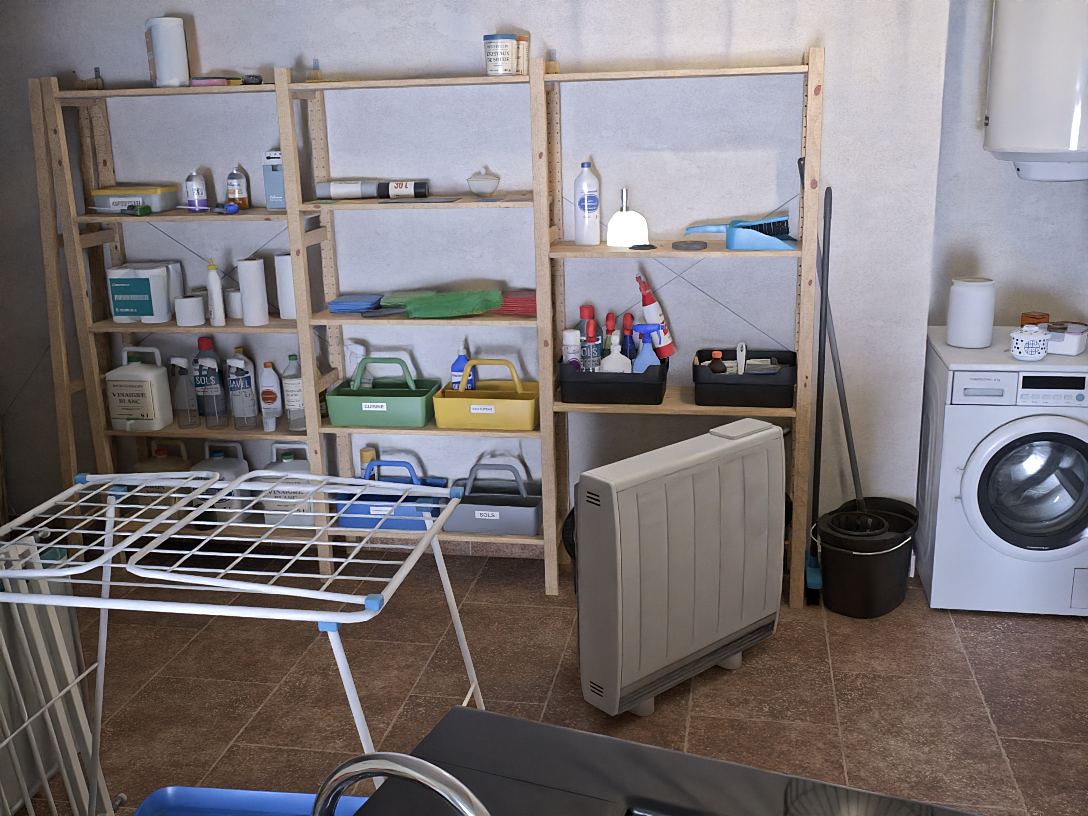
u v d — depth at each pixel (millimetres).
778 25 3425
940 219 4097
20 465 4392
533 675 3235
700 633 3037
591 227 3540
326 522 3852
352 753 2871
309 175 3840
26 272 4150
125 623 3646
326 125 3780
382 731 2966
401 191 3680
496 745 1287
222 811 2308
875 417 3704
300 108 3780
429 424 3755
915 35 3361
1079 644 3321
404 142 3746
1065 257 4053
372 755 818
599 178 3657
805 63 3399
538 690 3151
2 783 2410
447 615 3635
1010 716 2948
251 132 3836
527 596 3759
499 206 3429
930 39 3356
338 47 3699
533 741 1293
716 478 2959
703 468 2923
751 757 2799
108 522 2215
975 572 3487
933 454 3553
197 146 3887
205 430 3877
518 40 3443
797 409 3430
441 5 3598
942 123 4006
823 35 3409
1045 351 3307
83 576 4032
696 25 3470
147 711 3100
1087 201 3987
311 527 1958
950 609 3572
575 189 3527
